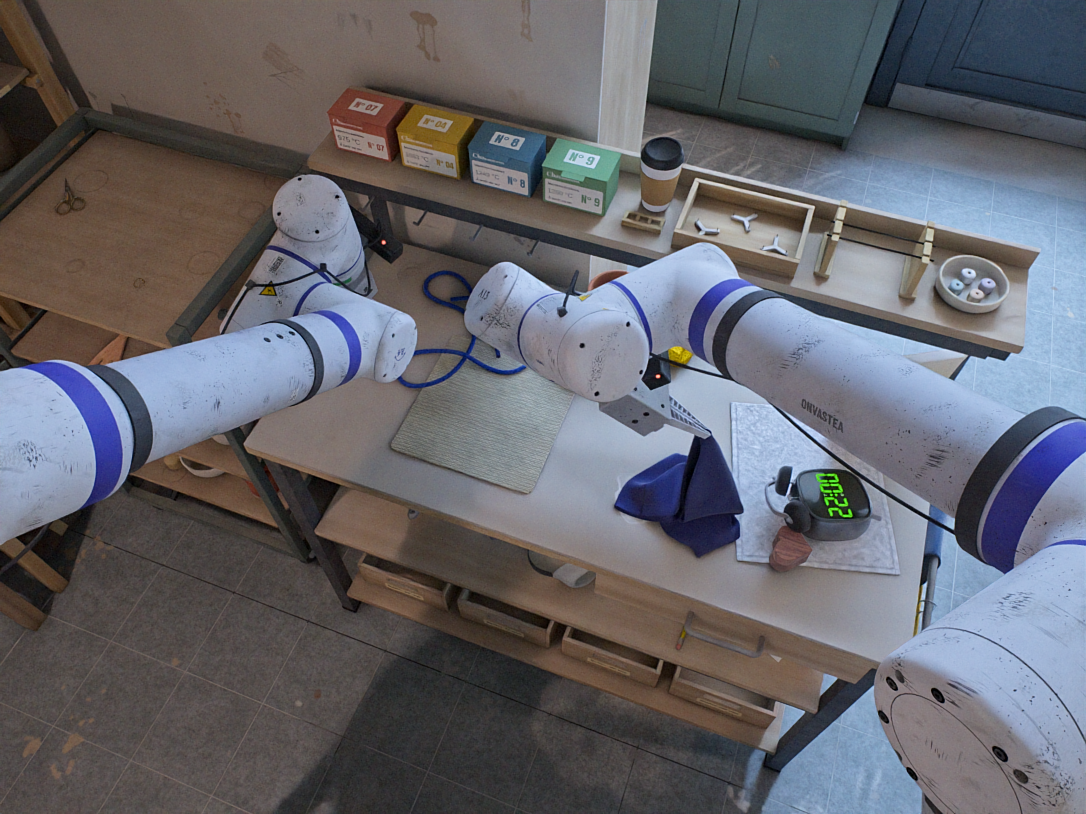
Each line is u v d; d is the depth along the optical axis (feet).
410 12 4.398
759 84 10.011
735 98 10.250
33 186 5.286
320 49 4.810
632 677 6.192
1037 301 8.953
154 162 5.436
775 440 4.824
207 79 5.331
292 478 5.199
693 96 10.434
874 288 4.057
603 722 6.475
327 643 6.827
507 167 4.308
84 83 5.792
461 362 5.113
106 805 6.138
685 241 4.142
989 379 8.360
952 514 2.168
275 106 5.304
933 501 2.208
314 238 3.647
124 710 6.524
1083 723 1.426
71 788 6.203
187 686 6.629
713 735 6.421
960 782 1.588
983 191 9.945
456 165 4.425
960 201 9.845
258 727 6.452
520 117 4.683
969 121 10.582
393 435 4.859
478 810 6.121
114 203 5.214
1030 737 1.410
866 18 8.978
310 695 6.590
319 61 4.883
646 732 6.433
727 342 2.793
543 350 3.001
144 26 5.162
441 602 6.406
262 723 6.469
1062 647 1.501
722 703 5.955
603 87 4.392
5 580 7.137
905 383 2.288
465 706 6.543
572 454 4.786
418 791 6.193
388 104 4.495
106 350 5.437
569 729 6.445
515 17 4.202
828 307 4.104
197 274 4.870
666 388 3.759
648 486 4.550
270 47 4.933
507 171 4.329
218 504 6.463
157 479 6.574
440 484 4.674
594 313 2.859
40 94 5.602
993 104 10.309
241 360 2.809
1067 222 9.644
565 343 2.854
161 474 6.600
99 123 5.508
